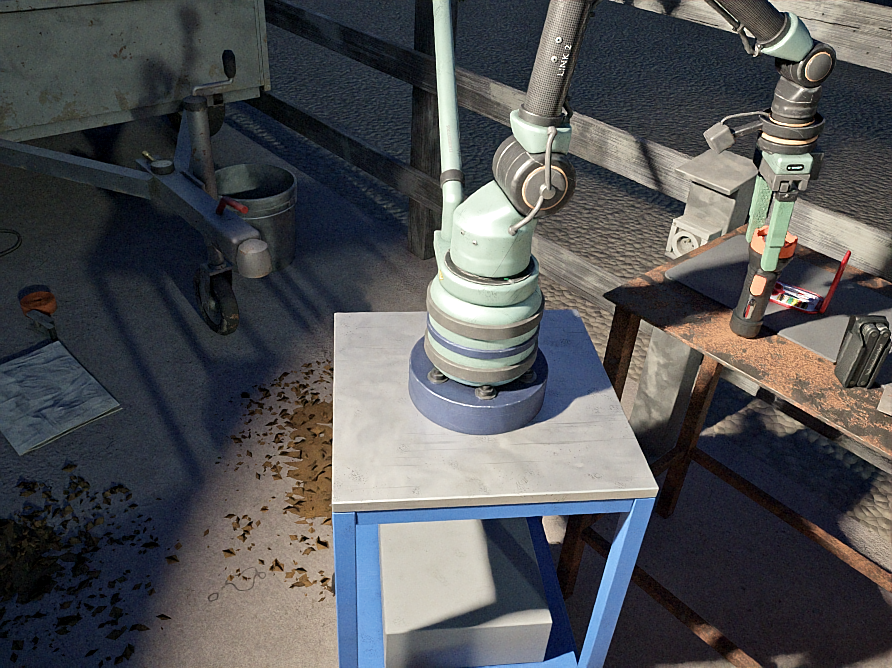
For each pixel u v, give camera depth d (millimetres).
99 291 2280
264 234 2326
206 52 2311
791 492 1757
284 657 1351
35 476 1665
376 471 846
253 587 1466
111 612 1403
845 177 3391
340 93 3944
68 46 2052
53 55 2038
